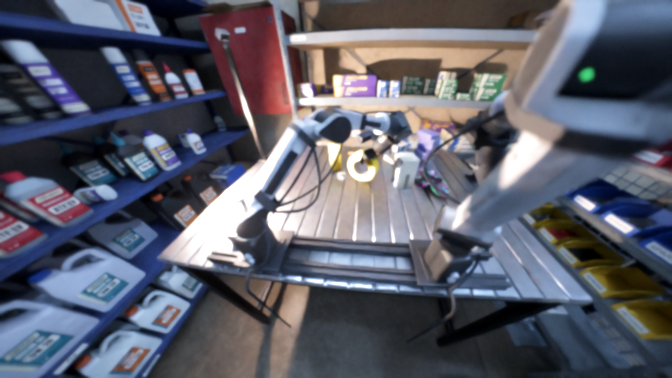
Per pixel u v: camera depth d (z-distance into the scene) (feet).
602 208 1.948
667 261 1.429
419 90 3.567
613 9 0.264
